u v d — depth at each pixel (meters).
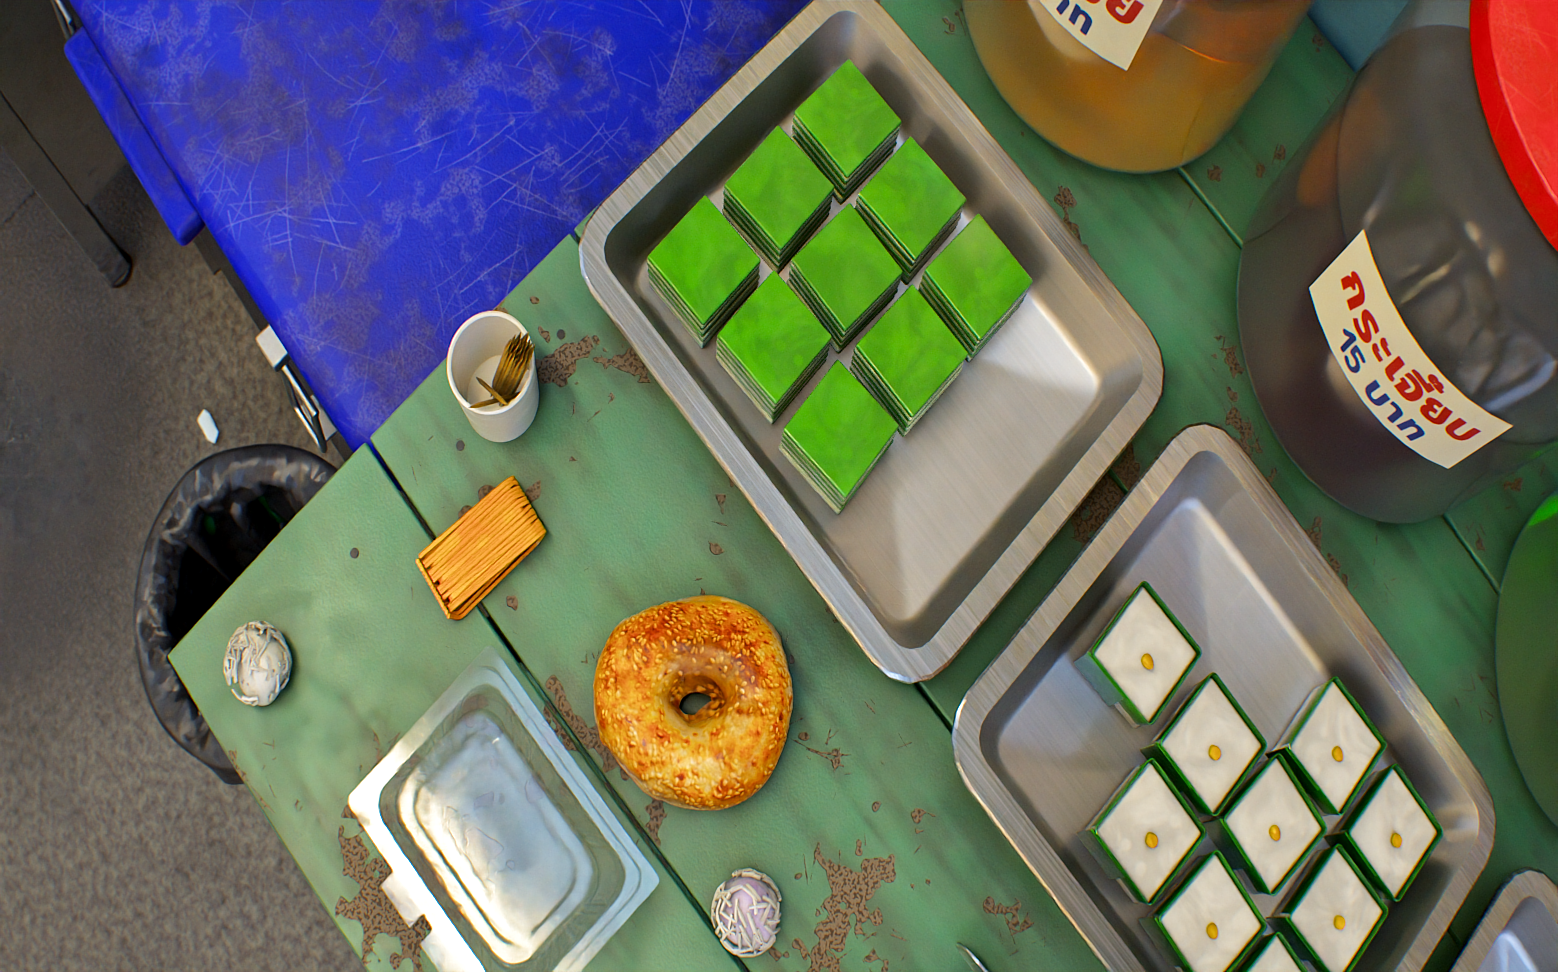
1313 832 0.639
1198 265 0.736
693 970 0.631
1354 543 0.706
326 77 0.839
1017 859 0.655
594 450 0.685
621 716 0.624
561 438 0.685
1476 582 0.707
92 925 1.343
